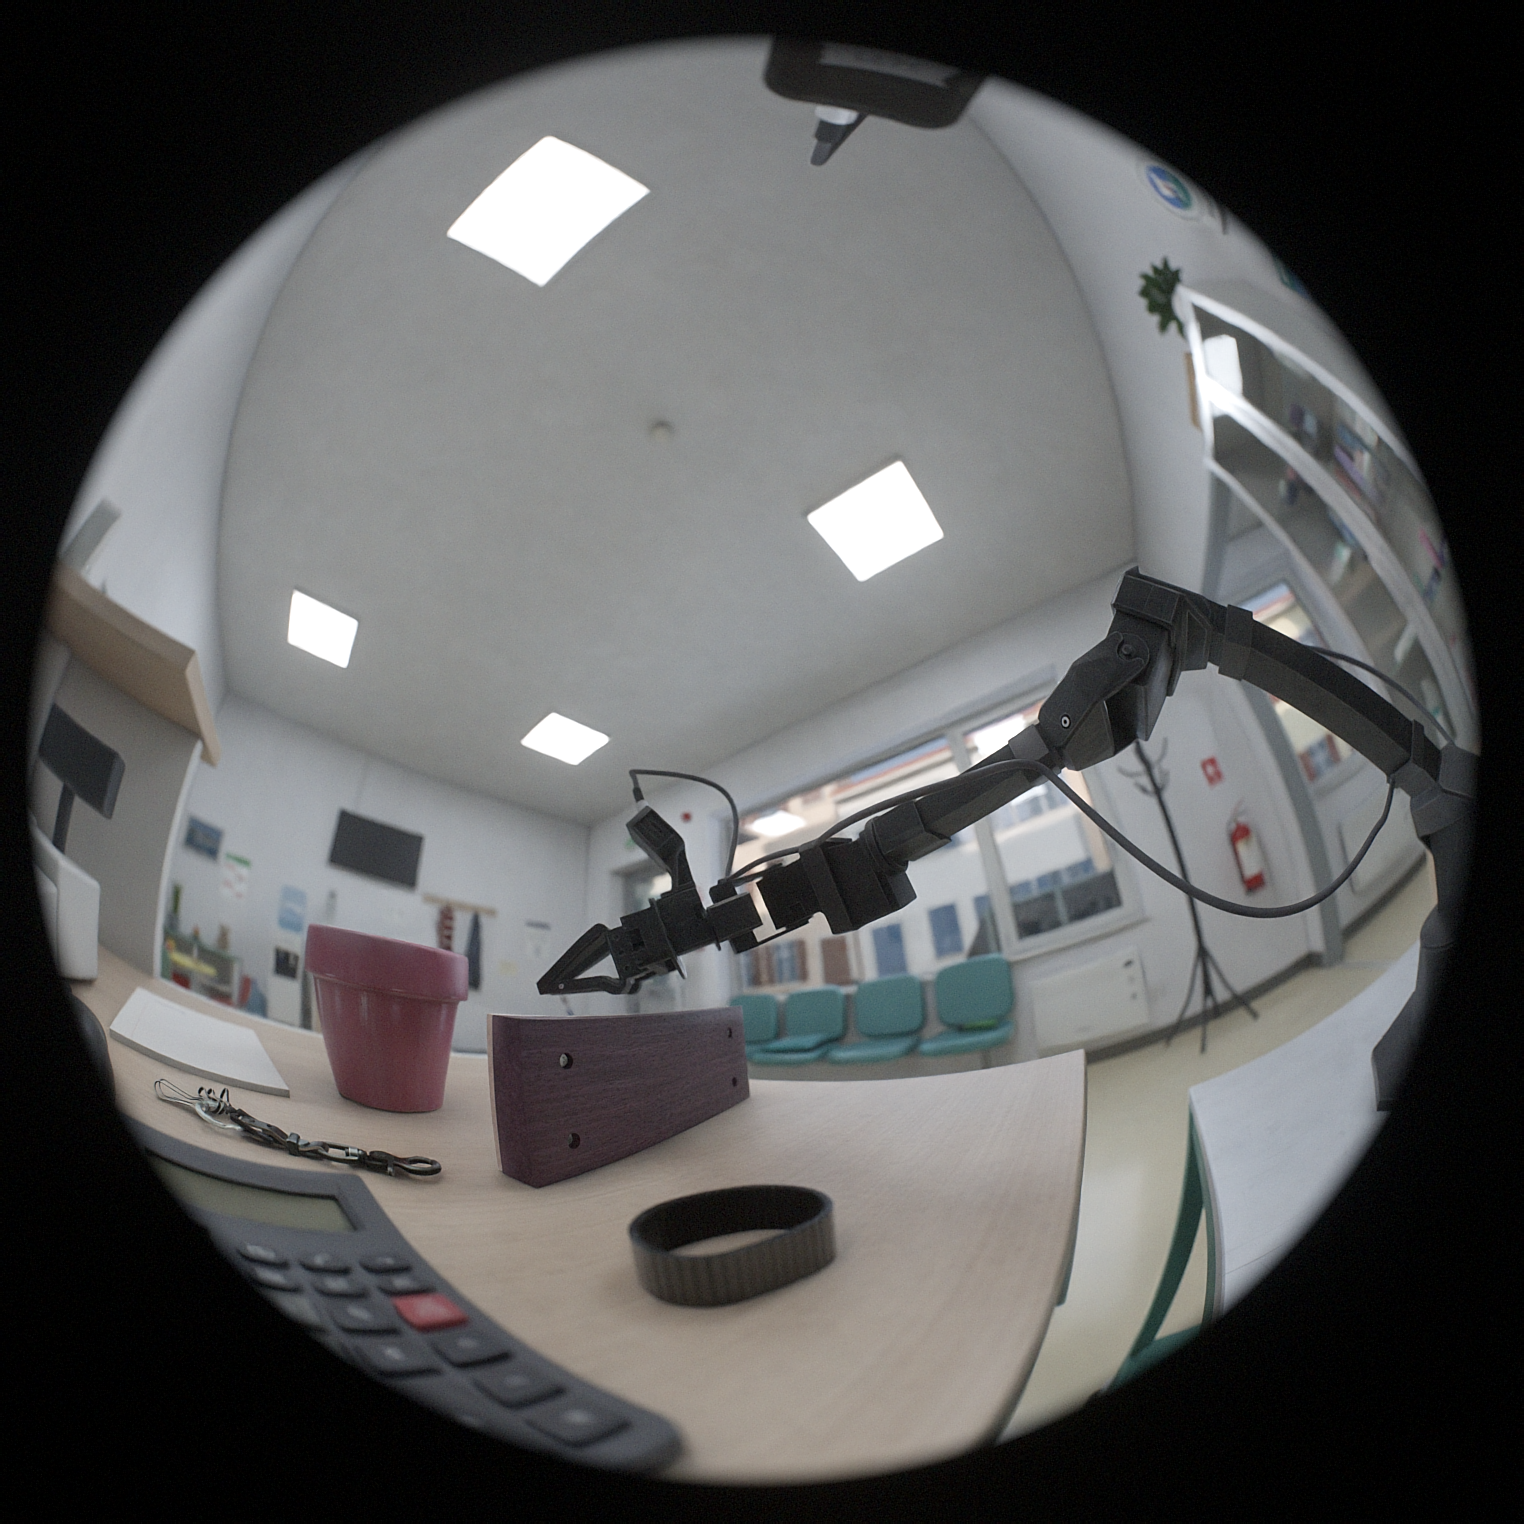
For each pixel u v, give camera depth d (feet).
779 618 9.323
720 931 1.038
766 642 9.945
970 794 0.848
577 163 1.351
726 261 3.225
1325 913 2.624
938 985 7.643
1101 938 6.291
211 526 3.270
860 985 8.707
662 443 5.693
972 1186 0.361
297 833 8.786
